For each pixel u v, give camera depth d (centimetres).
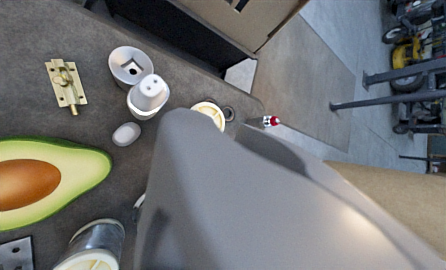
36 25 16.2
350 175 137.6
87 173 14.7
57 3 17.0
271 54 129.8
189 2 29.6
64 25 17.3
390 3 322.6
